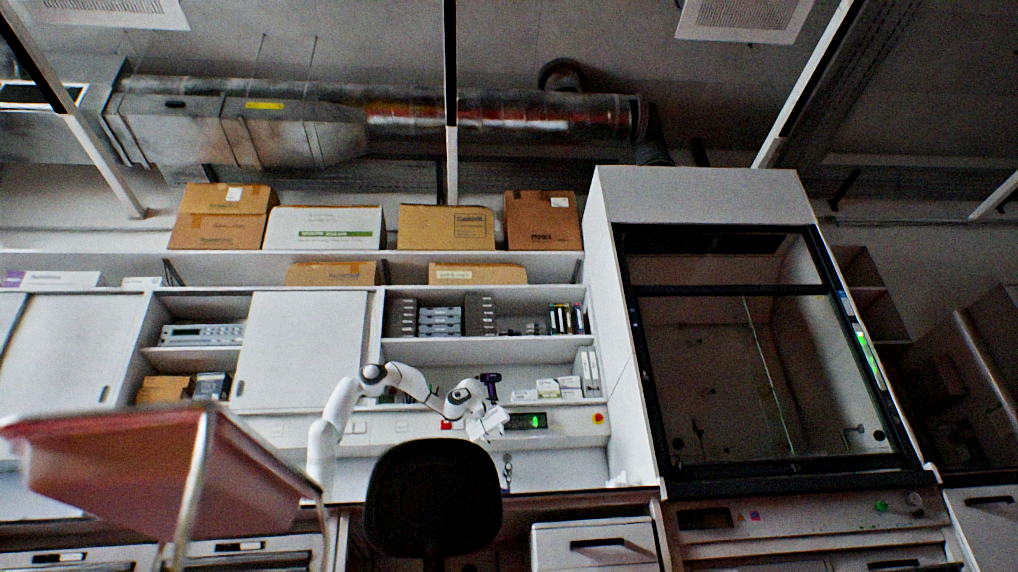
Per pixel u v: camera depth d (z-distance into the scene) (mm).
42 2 2743
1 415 2762
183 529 945
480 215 3727
